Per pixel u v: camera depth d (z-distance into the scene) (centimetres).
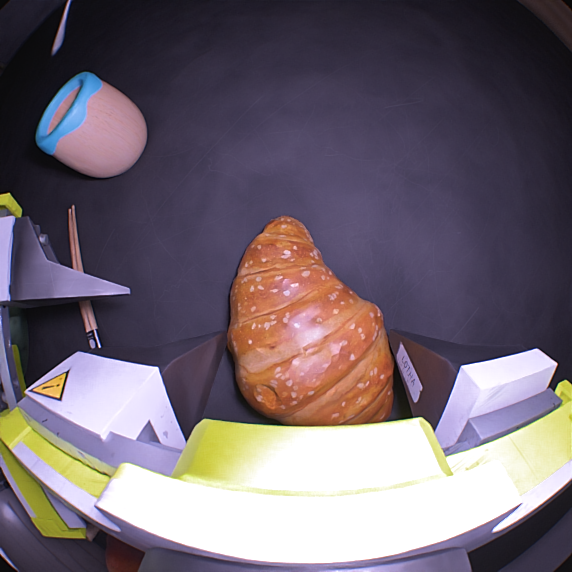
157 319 15.9
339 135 14.5
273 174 15.0
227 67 15.3
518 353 5.4
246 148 15.1
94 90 8.5
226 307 15.4
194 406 7.8
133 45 16.6
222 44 15.3
